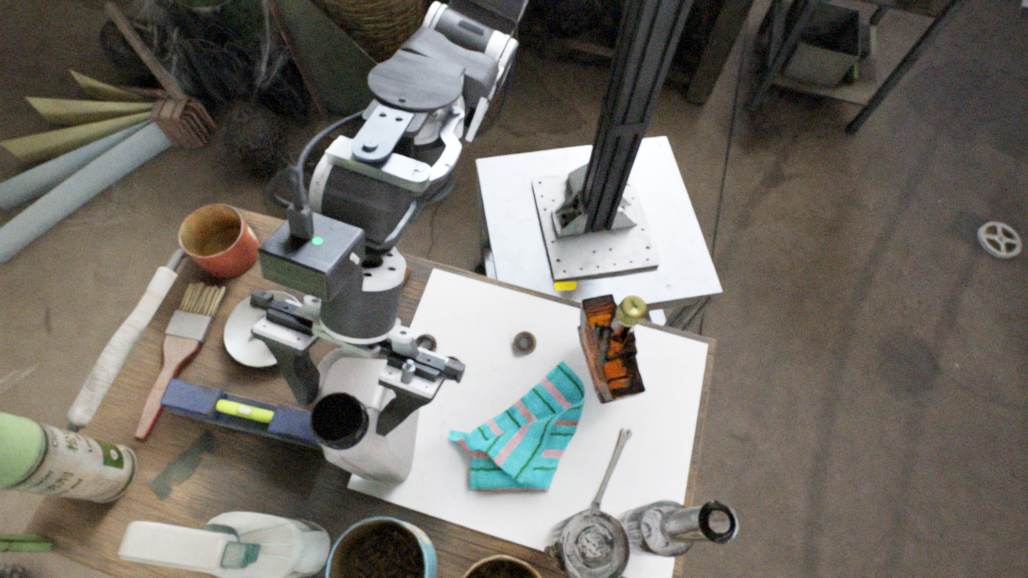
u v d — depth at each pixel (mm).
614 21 2117
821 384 1528
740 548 1348
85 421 692
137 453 646
